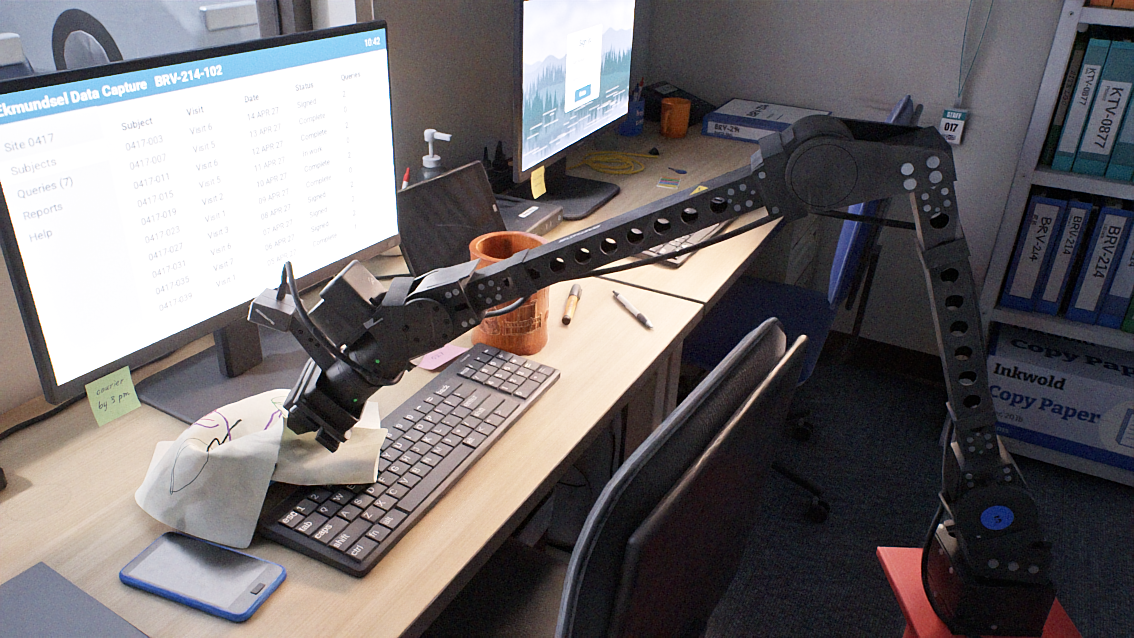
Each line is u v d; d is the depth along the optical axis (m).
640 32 2.575
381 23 1.138
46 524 0.895
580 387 1.171
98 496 0.937
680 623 0.843
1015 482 0.827
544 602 1.185
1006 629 0.896
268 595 0.813
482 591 1.197
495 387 1.129
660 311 1.386
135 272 0.921
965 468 0.833
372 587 0.833
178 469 0.865
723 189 0.759
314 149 1.094
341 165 1.143
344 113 1.123
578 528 1.886
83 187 0.847
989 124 2.298
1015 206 2.037
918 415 2.497
